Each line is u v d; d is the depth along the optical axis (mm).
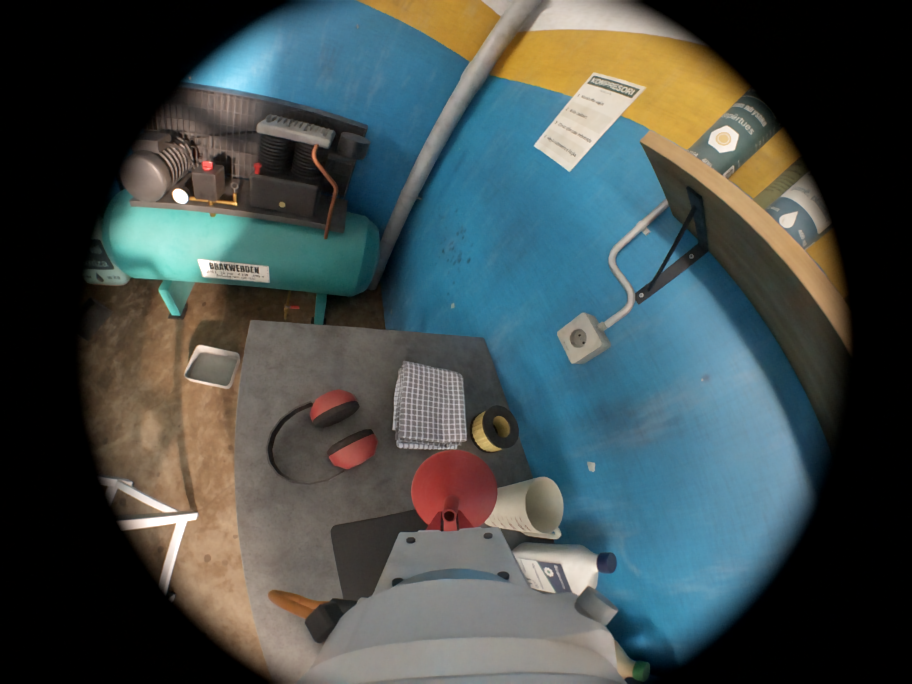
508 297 700
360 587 273
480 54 654
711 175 148
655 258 369
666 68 262
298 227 900
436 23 555
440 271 1048
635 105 345
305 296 1437
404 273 1425
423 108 899
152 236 524
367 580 285
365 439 364
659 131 319
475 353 722
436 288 1070
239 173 788
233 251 765
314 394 417
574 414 508
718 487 251
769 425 204
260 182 664
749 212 126
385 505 378
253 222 778
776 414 198
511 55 669
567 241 535
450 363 649
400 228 1405
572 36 427
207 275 768
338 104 763
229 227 719
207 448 731
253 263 845
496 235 751
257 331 406
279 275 952
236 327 1072
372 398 481
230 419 857
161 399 676
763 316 214
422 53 663
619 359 431
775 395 202
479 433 536
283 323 448
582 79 439
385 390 507
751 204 123
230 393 910
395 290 1543
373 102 808
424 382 492
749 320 240
